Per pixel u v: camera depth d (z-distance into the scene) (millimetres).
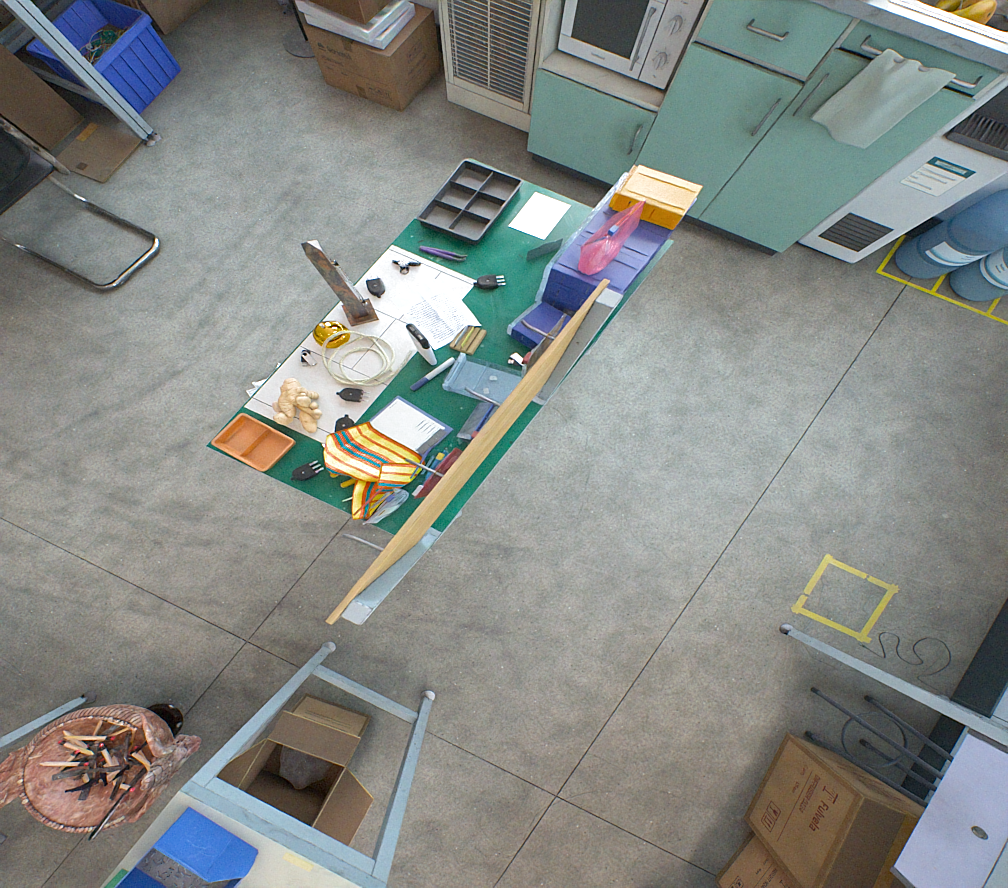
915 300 1711
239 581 1523
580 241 743
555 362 554
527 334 824
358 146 1809
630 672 1482
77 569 1526
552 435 1614
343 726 1356
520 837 1399
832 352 1674
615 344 1674
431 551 1543
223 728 1446
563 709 1462
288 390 791
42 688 1463
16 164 1247
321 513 1563
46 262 1684
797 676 1483
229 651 1485
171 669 1475
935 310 1705
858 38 981
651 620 1510
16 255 1720
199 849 716
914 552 1553
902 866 863
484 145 1813
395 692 1467
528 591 1523
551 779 1427
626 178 764
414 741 1188
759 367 1662
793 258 1738
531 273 900
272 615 1505
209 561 1533
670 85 1253
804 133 1207
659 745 1445
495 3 1387
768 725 1457
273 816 806
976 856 791
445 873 1381
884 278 1726
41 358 1651
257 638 1492
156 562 1532
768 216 1512
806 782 1304
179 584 1520
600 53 1301
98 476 1580
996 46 891
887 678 1113
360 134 1819
